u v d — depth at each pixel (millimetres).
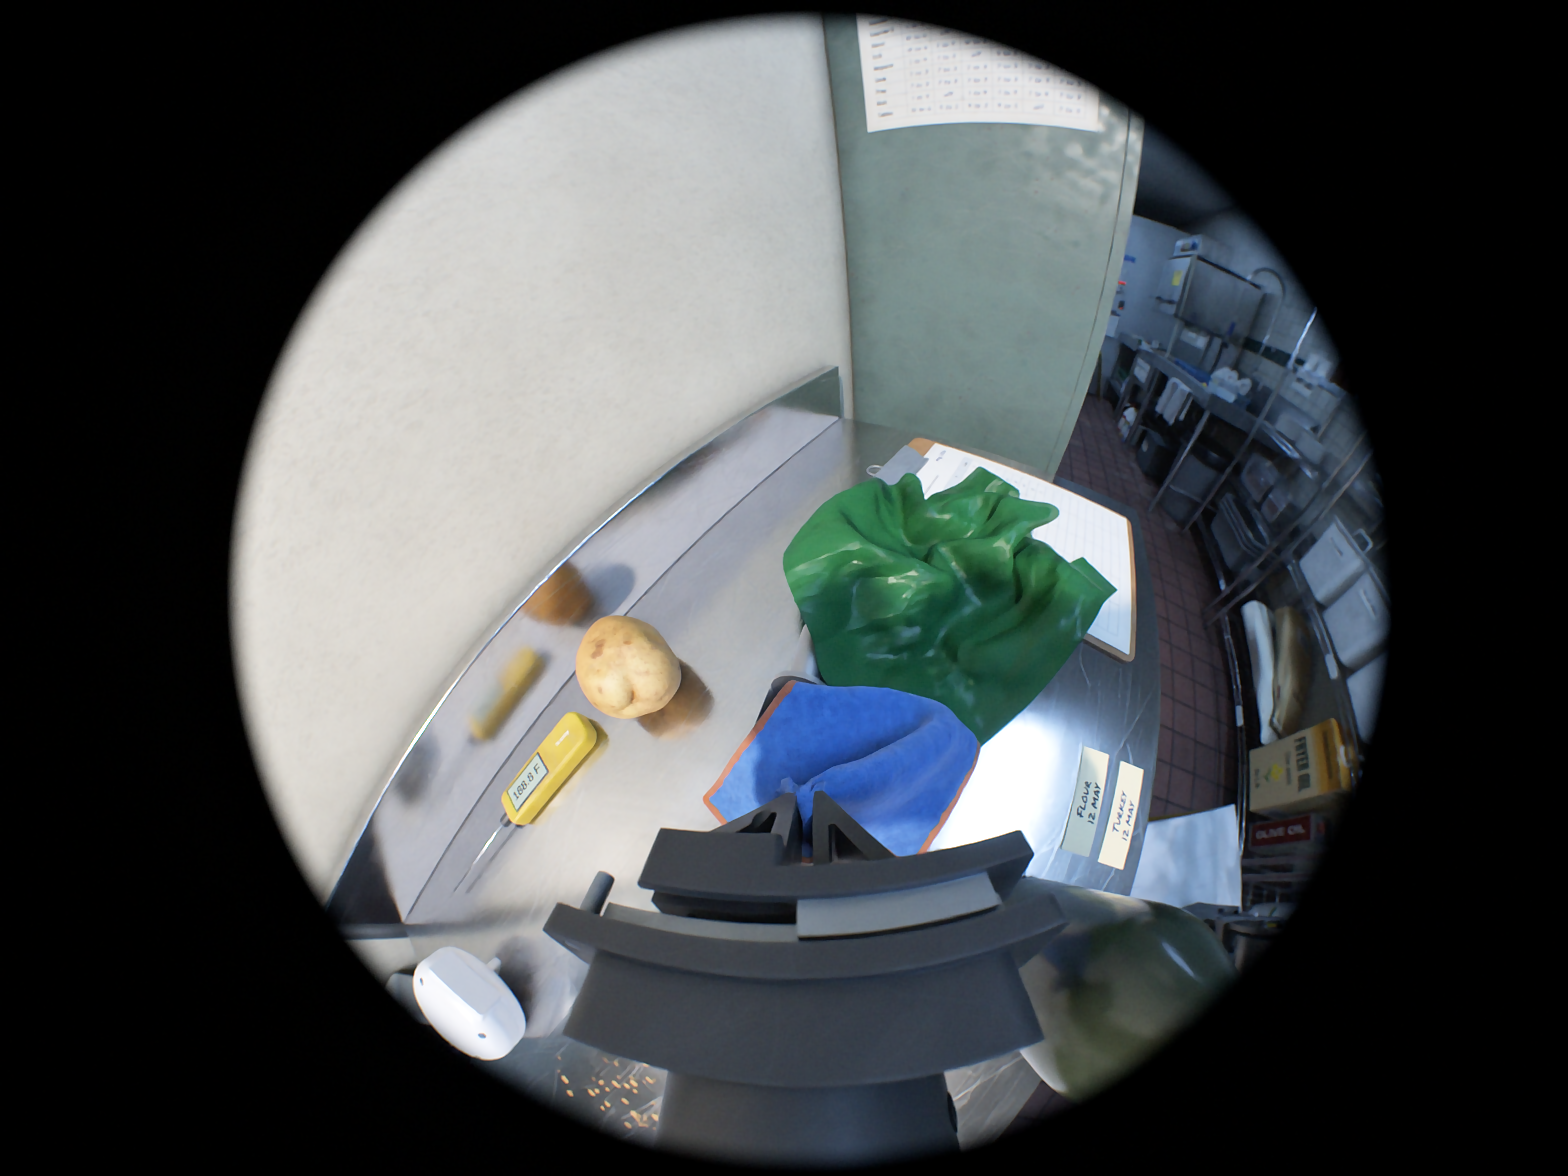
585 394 190
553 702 236
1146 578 246
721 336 267
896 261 316
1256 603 690
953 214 229
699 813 181
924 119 136
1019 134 109
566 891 140
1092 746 171
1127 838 125
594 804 183
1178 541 1353
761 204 202
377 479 87
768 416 352
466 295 85
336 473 63
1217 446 1120
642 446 257
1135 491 1671
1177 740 760
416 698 136
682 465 281
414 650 132
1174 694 868
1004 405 402
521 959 98
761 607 278
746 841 61
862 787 116
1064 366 307
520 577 201
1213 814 190
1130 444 2105
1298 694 412
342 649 83
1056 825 146
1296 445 438
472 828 159
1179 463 1192
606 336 179
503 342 121
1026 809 157
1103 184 108
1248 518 915
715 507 343
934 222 249
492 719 185
